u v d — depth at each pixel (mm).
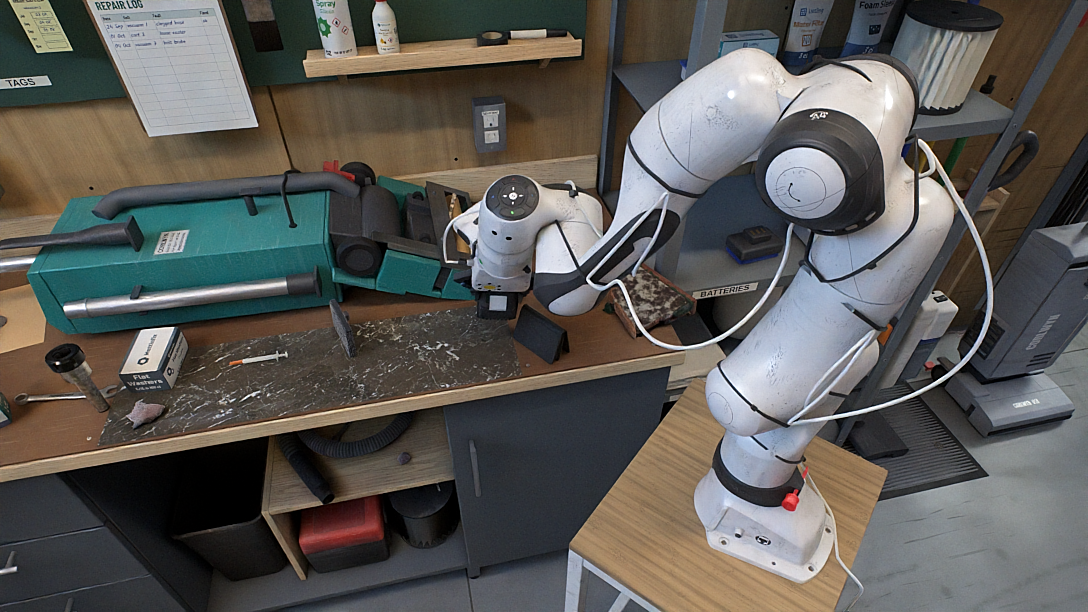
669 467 1099
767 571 962
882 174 530
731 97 591
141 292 1184
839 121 514
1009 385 2222
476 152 1547
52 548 1229
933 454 2107
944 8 1239
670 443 1136
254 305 1263
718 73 601
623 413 1366
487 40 1279
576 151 1610
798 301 691
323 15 1179
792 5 1489
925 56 1232
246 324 1275
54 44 1147
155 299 1160
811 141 515
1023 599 1758
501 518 1547
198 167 1414
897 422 2206
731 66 593
